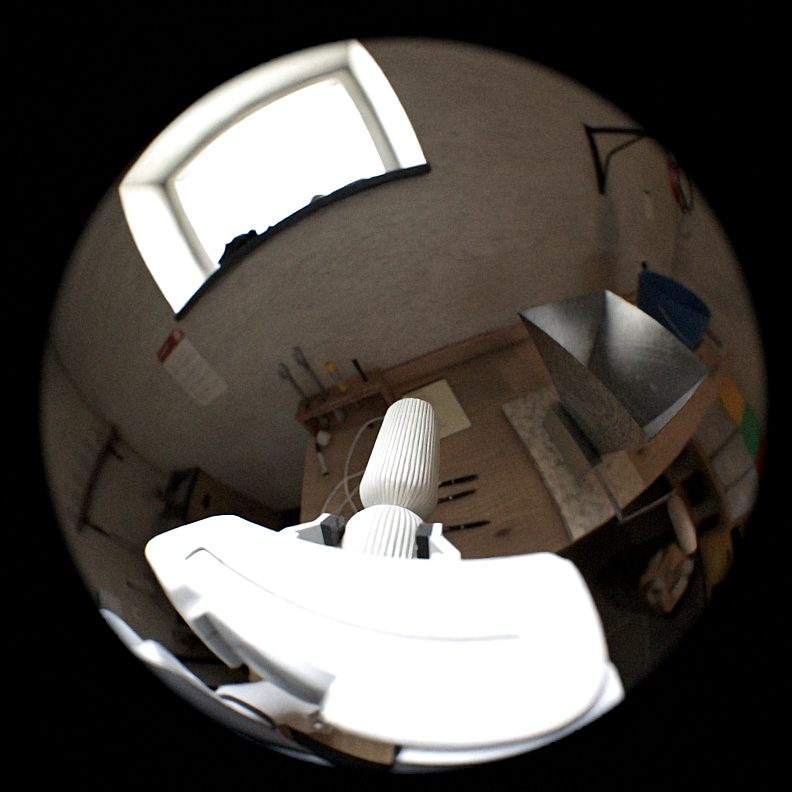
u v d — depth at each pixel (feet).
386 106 0.602
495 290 1.801
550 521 1.048
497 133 0.680
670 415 0.367
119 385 1.312
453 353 2.189
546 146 0.673
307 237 1.235
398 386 2.366
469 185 1.086
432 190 1.116
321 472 1.919
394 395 2.291
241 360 1.819
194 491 2.629
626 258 1.430
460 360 2.268
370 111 0.779
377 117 0.851
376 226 1.286
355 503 1.604
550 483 1.157
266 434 2.637
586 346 1.017
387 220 1.264
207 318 1.408
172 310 1.190
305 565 0.226
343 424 2.217
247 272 1.278
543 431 1.408
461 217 1.293
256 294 1.434
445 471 1.554
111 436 1.545
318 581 0.198
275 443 2.799
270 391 2.169
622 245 1.308
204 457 2.762
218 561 0.194
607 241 1.321
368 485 0.531
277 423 2.532
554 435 1.279
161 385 1.653
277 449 2.902
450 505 1.371
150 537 1.790
